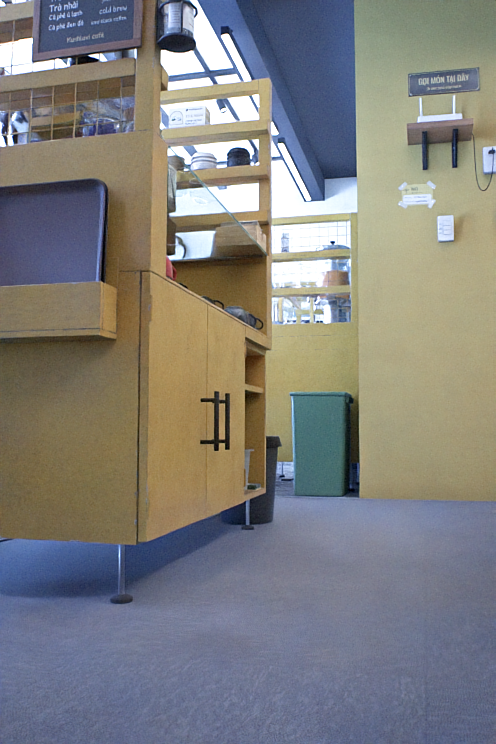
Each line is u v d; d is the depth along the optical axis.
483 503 3.154
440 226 3.369
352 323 3.814
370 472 3.389
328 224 7.613
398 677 0.948
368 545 2.031
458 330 3.342
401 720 0.805
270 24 4.676
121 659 1.019
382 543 2.066
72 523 1.348
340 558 1.829
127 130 1.535
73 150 1.408
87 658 1.022
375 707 0.844
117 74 1.398
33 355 1.394
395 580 1.562
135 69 1.393
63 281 1.356
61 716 0.811
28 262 1.381
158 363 1.386
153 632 1.158
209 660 1.019
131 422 1.335
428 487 3.321
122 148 1.383
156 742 0.747
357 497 3.437
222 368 1.829
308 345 3.861
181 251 7.965
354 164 7.215
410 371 3.381
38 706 0.840
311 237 7.646
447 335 3.353
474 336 3.323
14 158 1.439
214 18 4.192
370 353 3.432
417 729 0.780
